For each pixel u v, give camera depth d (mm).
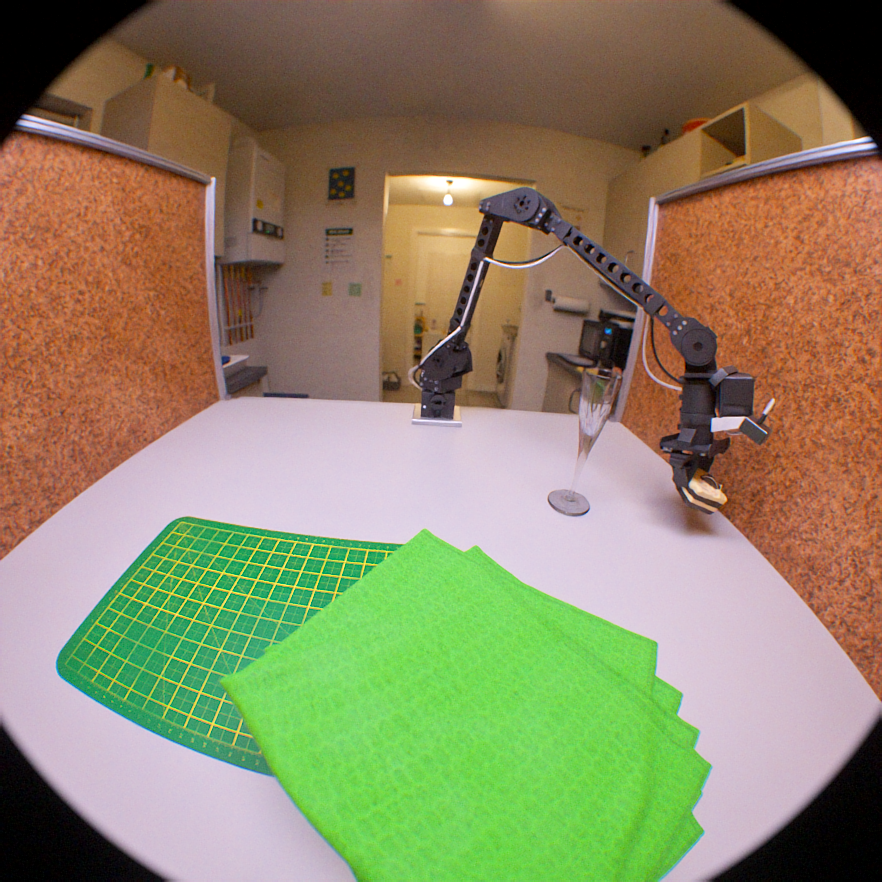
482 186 2543
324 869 94
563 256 1837
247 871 78
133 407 553
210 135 849
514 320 3918
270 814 124
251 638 266
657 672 245
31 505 295
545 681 177
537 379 2199
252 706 131
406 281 3757
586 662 191
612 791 105
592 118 1234
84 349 401
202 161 874
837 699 135
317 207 1739
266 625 284
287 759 110
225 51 648
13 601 182
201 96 803
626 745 131
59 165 220
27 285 249
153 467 528
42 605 202
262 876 78
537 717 153
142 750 131
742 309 447
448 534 453
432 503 519
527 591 261
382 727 141
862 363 219
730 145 727
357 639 191
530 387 2225
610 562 403
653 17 420
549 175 1612
